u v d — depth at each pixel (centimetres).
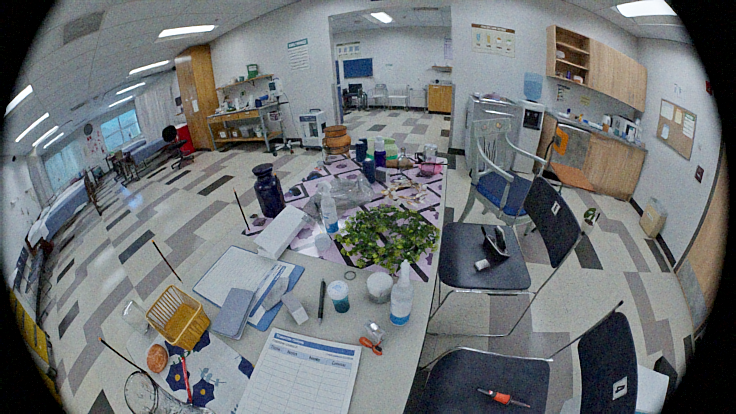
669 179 82.4
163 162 463.5
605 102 173.9
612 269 106.4
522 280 80.7
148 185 332.8
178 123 542.9
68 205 159.1
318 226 78.8
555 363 70.8
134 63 236.1
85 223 219.9
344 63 648.2
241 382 32.7
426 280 56.0
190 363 33.6
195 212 230.4
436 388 52.2
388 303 51.2
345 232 75.2
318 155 351.4
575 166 202.0
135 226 208.6
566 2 127.8
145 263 152.9
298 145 408.1
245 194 258.9
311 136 359.4
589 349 32.4
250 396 30.0
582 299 97.9
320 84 342.6
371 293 49.7
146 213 236.6
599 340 30.2
